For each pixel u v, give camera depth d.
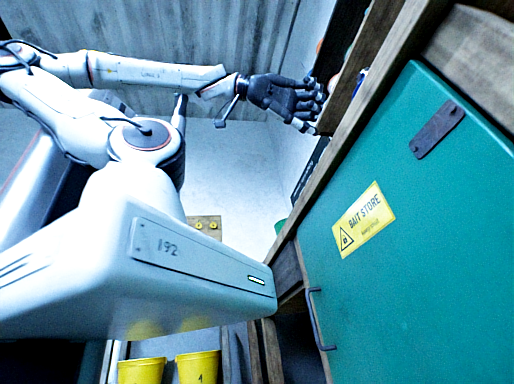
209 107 0.858
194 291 0.201
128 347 1.543
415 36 0.272
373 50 0.968
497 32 0.203
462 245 0.228
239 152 2.902
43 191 0.375
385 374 0.328
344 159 0.436
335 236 0.466
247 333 1.601
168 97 2.902
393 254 0.318
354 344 0.402
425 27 0.264
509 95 0.197
